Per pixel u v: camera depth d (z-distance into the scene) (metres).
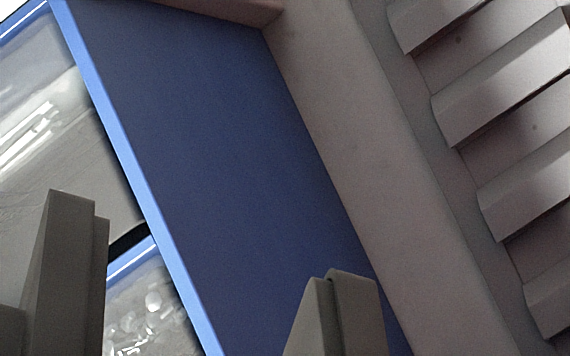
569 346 0.605
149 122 0.500
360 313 0.168
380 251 0.636
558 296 0.598
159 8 0.557
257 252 0.529
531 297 0.605
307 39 0.649
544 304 0.600
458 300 0.624
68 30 0.488
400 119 0.633
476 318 0.621
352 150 0.641
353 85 0.641
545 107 0.609
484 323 0.620
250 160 0.565
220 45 0.596
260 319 0.504
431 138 0.625
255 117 0.592
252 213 0.542
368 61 0.639
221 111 0.563
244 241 0.523
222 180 0.532
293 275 0.548
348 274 0.174
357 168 0.640
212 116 0.552
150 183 0.479
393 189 0.634
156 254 0.488
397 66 0.631
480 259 0.618
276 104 0.621
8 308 0.162
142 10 0.542
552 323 0.599
